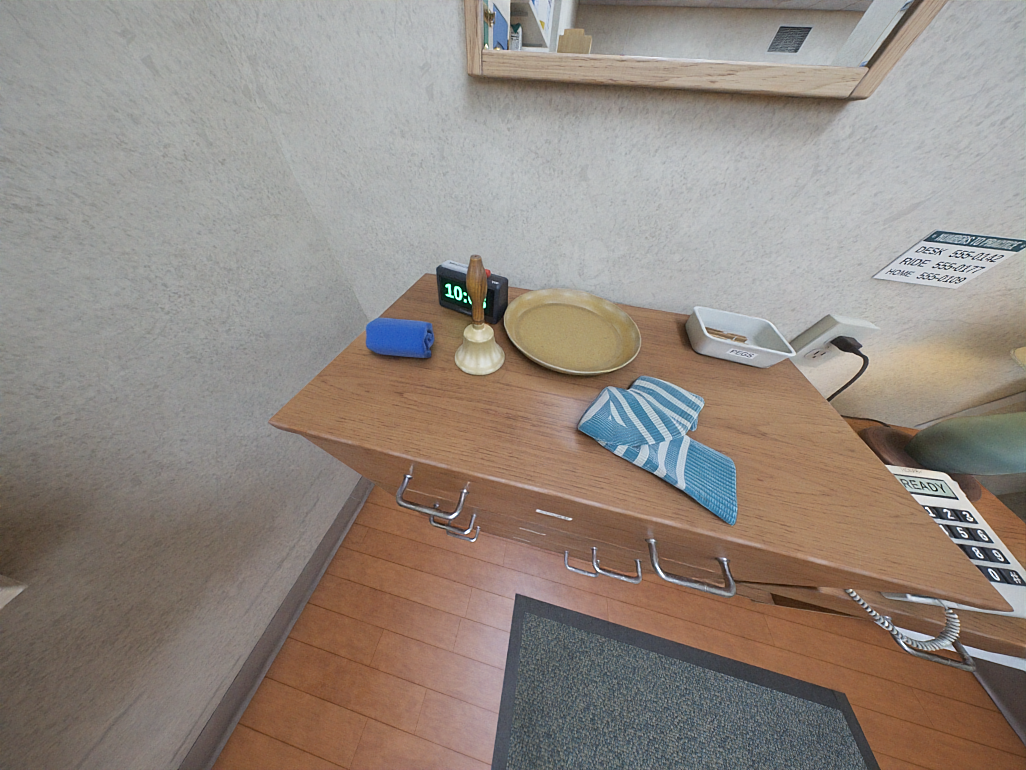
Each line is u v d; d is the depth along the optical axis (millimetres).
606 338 405
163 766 460
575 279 510
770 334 397
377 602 735
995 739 625
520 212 437
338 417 281
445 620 717
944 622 316
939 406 546
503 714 608
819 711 638
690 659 688
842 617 771
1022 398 487
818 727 620
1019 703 641
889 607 324
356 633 689
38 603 297
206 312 392
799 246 386
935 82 257
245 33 343
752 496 245
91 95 266
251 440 497
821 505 243
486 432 279
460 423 285
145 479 363
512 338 379
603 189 386
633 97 309
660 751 583
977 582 206
